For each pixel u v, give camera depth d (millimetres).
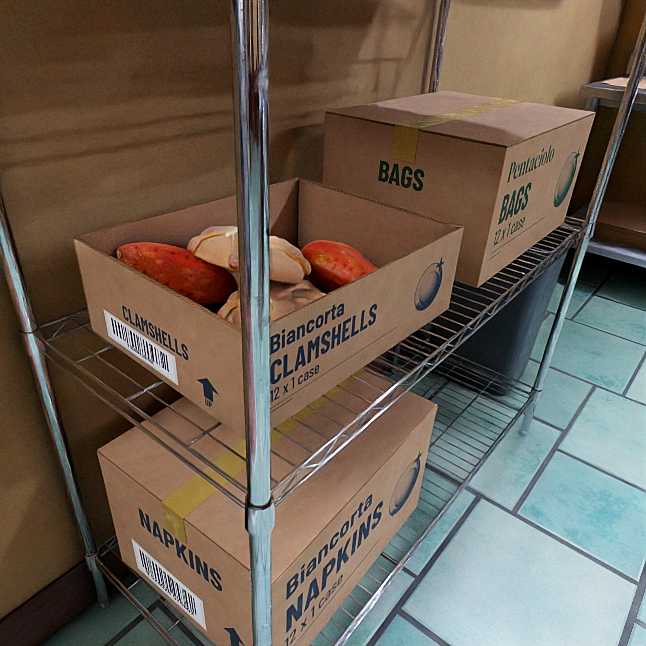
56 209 815
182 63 892
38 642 1097
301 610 856
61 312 883
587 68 2567
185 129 942
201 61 919
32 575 1033
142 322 702
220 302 879
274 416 647
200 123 962
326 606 949
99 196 862
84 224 859
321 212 1038
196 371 653
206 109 962
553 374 2011
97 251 715
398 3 1278
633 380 2004
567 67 2345
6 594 1001
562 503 1486
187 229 891
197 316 605
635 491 1535
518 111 1170
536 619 1199
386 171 1033
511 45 1835
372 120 1012
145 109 870
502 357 1797
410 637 1153
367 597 1226
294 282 806
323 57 1146
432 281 843
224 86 974
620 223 2540
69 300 886
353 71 1239
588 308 2474
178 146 944
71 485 979
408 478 1087
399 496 1078
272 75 1053
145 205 934
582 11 2244
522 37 1880
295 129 1158
